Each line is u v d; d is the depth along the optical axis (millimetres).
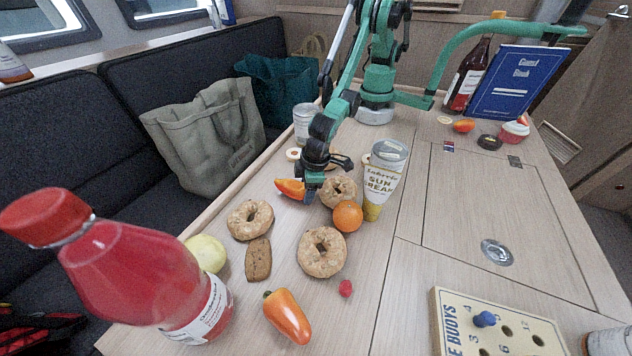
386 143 454
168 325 217
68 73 621
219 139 732
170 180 878
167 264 185
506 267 366
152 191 837
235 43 1086
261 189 501
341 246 366
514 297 333
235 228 394
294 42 1460
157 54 792
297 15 1340
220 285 286
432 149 606
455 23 1051
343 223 385
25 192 578
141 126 806
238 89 892
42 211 120
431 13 1058
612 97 1144
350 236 411
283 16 1380
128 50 839
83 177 682
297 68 1078
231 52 1076
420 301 330
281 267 369
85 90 637
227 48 1049
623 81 1104
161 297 181
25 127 552
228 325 309
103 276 150
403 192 490
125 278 159
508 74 623
